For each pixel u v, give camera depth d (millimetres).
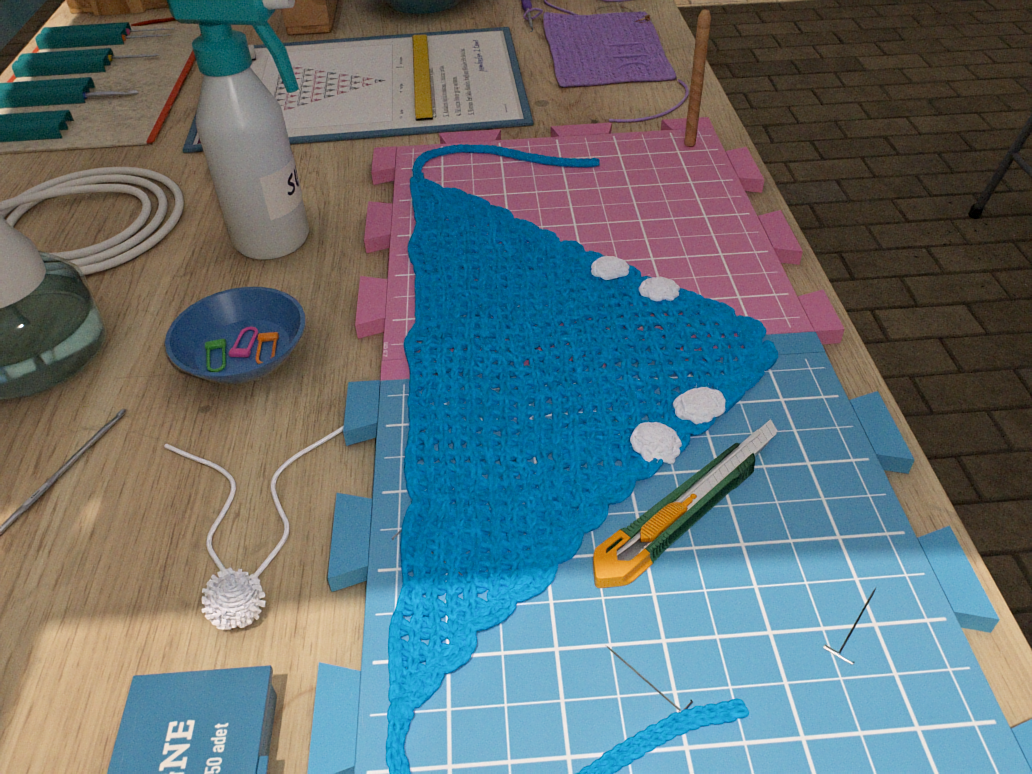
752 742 364
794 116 2385
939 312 1747
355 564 435
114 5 1031
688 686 383
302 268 645
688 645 398
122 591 443
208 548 458
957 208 2020
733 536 442
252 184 608
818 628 403
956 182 2104
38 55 915
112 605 437
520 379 523
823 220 2001
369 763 362
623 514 454
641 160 722
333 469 500
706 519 450
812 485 465
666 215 661
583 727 371
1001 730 365
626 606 414
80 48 958
